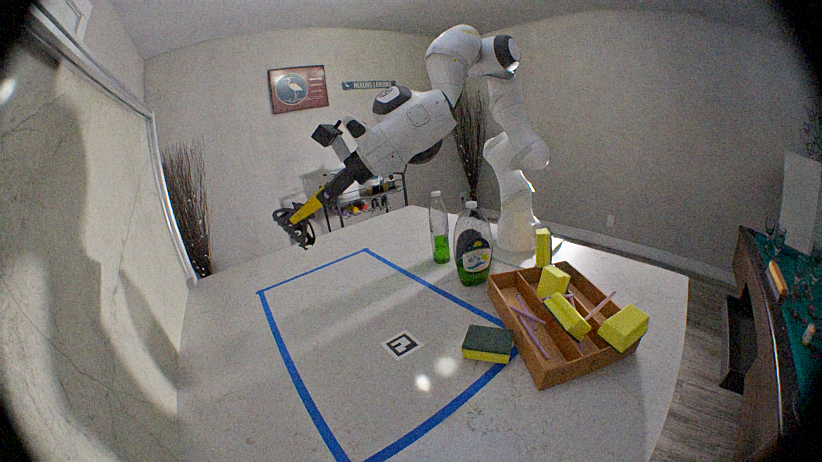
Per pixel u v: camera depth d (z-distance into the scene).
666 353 0.352
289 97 1.953
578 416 0.321
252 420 0.383
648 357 0.368
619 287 0.605
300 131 2.109
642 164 1.746
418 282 0.819
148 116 0.656
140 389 0.265
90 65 0.153
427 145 0.447
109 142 0.363
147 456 0.157
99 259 0.279
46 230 0.105
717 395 0.476
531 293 0.598
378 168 0.440
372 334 0.619
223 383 0.467
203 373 0.488
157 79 1.236
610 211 2.151
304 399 0.443
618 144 1.884
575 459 0.250
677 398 0.671
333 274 0.934
